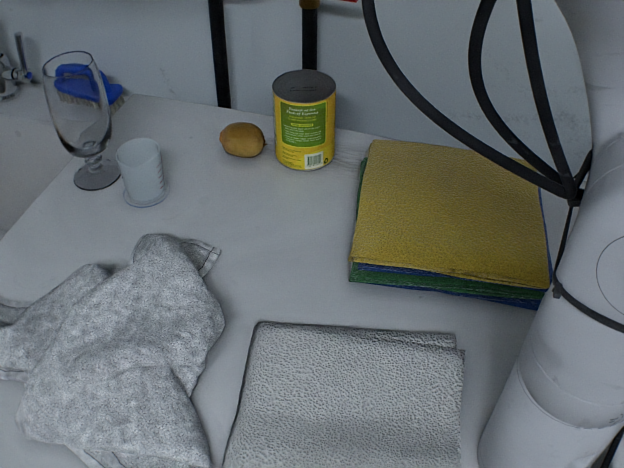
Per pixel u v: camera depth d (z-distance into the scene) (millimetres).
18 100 1054
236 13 880
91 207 731
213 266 666
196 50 949
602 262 287
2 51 1075
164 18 923
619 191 271
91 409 499
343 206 731
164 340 522
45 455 507
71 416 492
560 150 301
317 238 695
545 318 344
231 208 729
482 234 628
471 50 289
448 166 703
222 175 771
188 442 494
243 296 637
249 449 494
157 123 852
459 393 540
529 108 839
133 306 553
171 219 716
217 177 768
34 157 1062
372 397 539
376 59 865
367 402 536
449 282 621
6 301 614
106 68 1030
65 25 988
